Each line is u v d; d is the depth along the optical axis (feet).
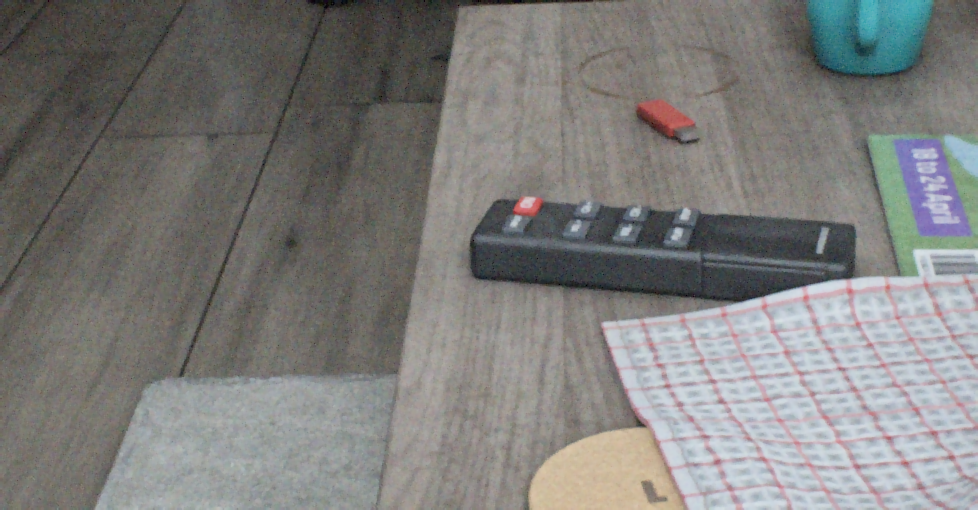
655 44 3.827
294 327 5.898
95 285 6.276
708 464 2.209
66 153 7.477
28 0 9.613
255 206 6.852
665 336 2.585
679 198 3.064
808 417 2.355
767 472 2.190
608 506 2.157
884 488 2.191
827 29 3.554
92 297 6.188
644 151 3.269
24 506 4.979
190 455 5.098
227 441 5.159
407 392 2.492
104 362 5.742
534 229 2.781
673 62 3.714
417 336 2.645
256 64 8.420
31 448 5.268
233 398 5.390
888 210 2.935
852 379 2.442
